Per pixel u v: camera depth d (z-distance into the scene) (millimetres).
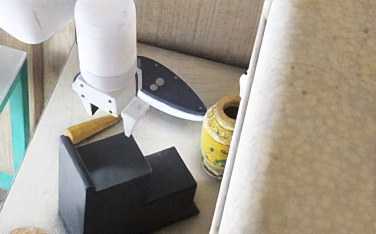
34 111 2049
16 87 1860
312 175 284
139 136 1614
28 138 2035
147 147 1599
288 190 278
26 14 999
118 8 1001
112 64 1050
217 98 1700
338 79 314
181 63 1749
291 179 281
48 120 1611
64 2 1022
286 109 301
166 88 1620
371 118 303
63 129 1602
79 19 1002
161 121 1644
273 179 281
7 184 2182
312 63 317
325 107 304
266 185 279
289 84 309
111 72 1064
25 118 1956
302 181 282
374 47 327
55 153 1564
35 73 1931
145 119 1642
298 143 292
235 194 285
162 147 1604
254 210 273
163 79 1624
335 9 338
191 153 1603
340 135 296
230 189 322
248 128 306
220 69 1752
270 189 278
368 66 320
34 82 1957
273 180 280
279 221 270
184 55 1764
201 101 1605
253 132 299
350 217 275
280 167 284
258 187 279
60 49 1856
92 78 1082
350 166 288
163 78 1634
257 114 304
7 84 1749
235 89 1721
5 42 1878
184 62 1752
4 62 1786
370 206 278
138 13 1720
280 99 305
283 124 296
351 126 300
